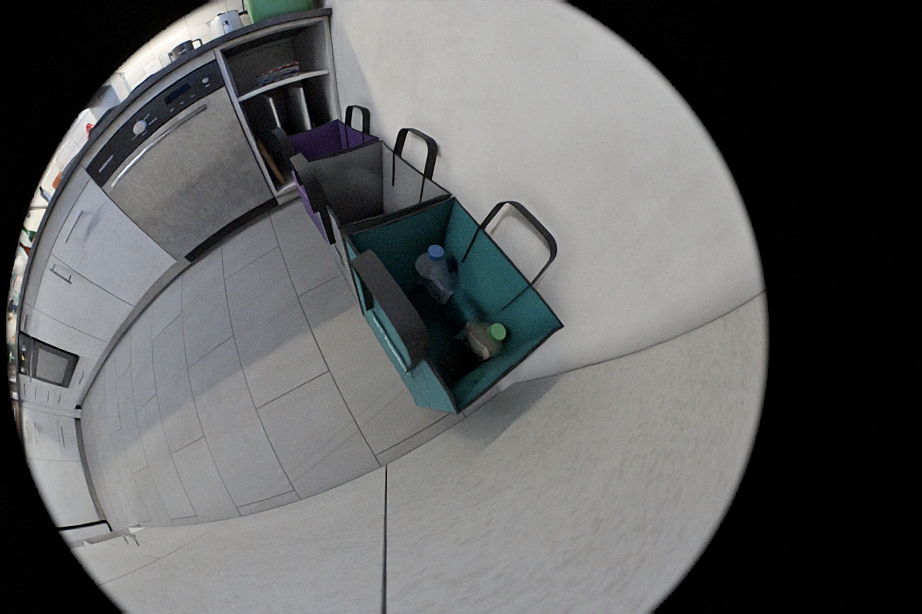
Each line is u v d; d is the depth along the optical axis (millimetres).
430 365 267
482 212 359
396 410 625
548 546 68
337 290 738
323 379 650
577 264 229
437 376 262
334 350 677
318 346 683
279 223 850
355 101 422
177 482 498
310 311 716
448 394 254
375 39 158
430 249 406
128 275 493
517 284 333
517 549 83
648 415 84
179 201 473
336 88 423
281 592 97
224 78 178
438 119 276
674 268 79
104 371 614
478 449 298
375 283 209
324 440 596
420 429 608
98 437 455
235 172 548
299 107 504
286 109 665
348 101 448
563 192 186
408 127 358
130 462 473
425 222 386
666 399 72
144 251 498
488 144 238
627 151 65
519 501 133
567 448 152
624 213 118
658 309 119
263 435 593
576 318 273
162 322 712
